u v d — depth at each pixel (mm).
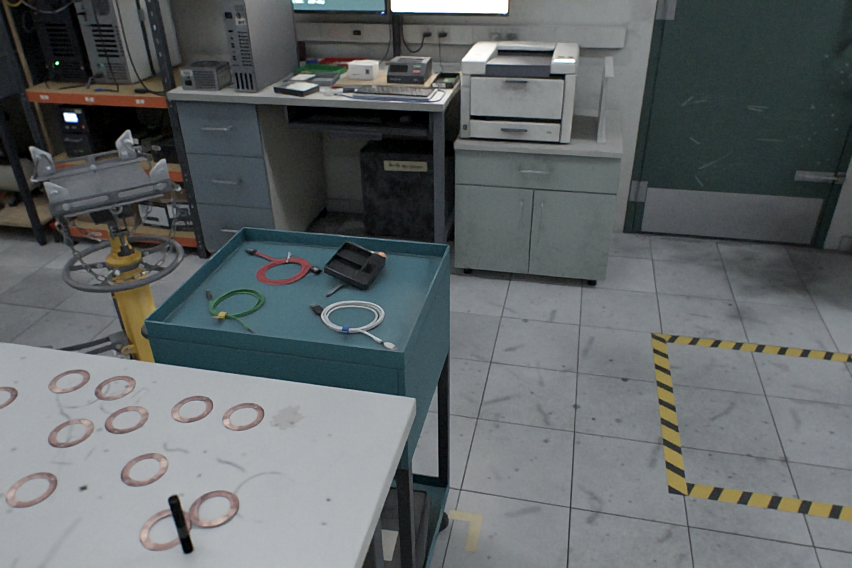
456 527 1753
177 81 2959
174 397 987
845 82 2697
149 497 823
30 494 831
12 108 3676
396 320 1183
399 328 1161
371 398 976
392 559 1486
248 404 969
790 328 2507
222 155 2756
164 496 824
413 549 1297
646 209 3144
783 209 3001
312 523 784
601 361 2356
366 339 1134
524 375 2297
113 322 2640
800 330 2495
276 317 1199
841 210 2949
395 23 2895
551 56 2695
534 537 1721
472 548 1695
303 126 2604
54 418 953
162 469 862
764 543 1691
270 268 1358
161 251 3165
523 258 2772
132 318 2041
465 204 2710
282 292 1275
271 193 2818
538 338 2485
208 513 800
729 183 2999
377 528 1033
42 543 767
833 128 2791
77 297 2813
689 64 2794
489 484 1878
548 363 2353
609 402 2167
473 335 2511
